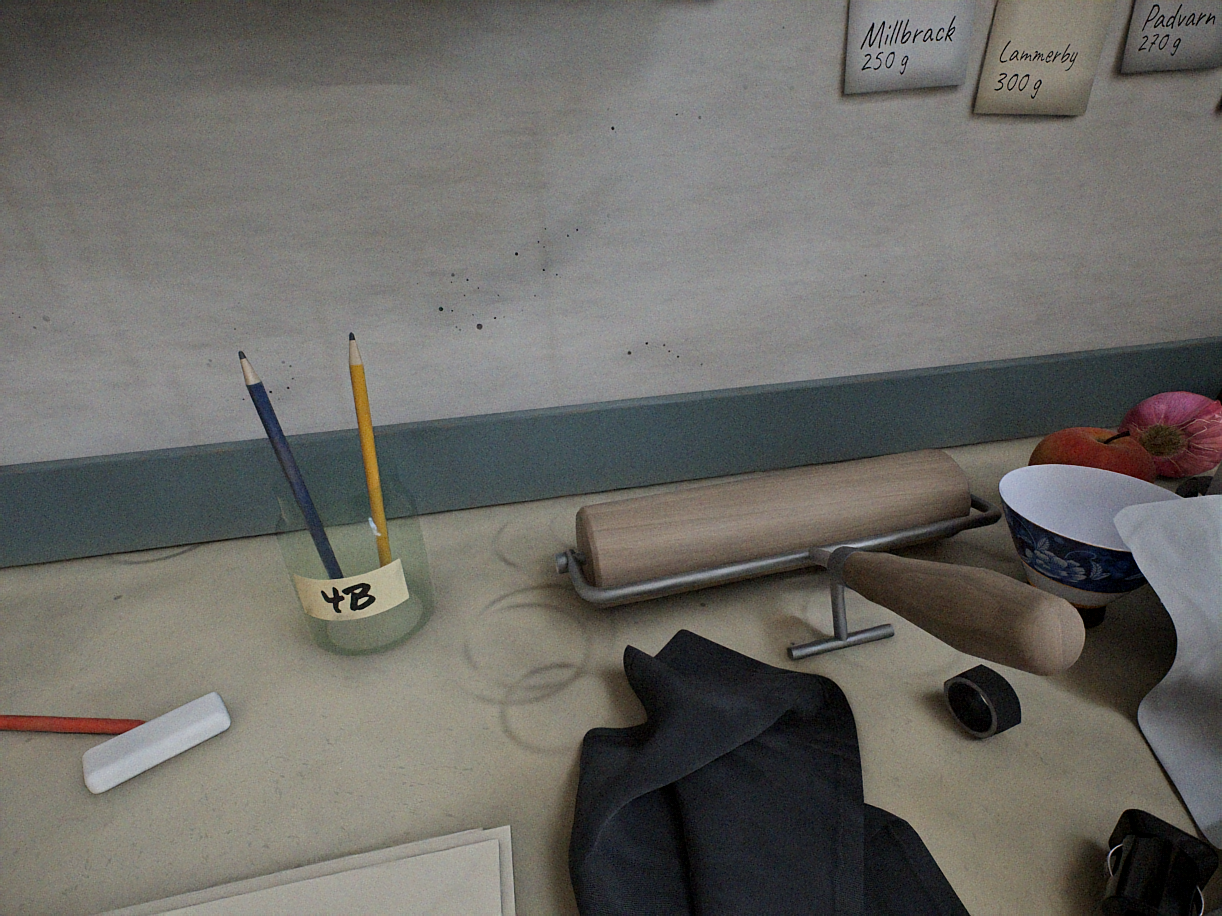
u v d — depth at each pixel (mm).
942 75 444
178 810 268
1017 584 218
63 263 401
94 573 427
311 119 391
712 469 508
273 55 374
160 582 414
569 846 228
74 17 351
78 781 283
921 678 316
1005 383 525
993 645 213
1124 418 490
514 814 260
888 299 520
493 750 288
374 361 464
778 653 336
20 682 339
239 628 370
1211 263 563
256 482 442
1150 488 342
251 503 448
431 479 466
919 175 478
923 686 311
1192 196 530
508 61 397
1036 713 295
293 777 280
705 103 429
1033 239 520
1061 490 366
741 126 440
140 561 437
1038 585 343
